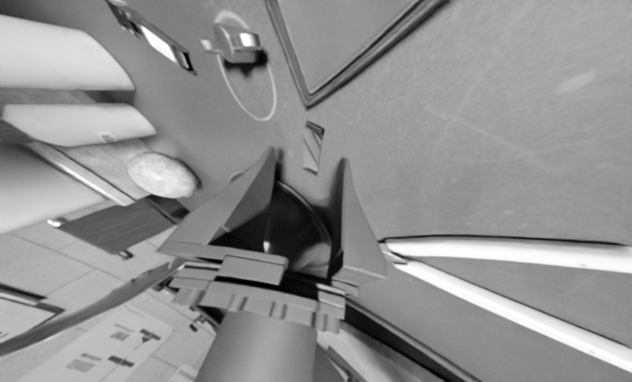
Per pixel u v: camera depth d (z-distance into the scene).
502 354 0.181
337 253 0.094
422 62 0.087
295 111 0.138
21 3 0.270
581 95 0.078
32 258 1.208
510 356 0.178
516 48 0.077
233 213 0.092
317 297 0.075
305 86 0.112
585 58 0.074
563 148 0.086
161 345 1.577
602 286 0.112
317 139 0.133
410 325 0.246
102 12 0.200
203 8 0.136
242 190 0.099
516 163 0.093
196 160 0.321
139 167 0.311
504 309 0.137
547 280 0.121
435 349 0.244
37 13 0.266
